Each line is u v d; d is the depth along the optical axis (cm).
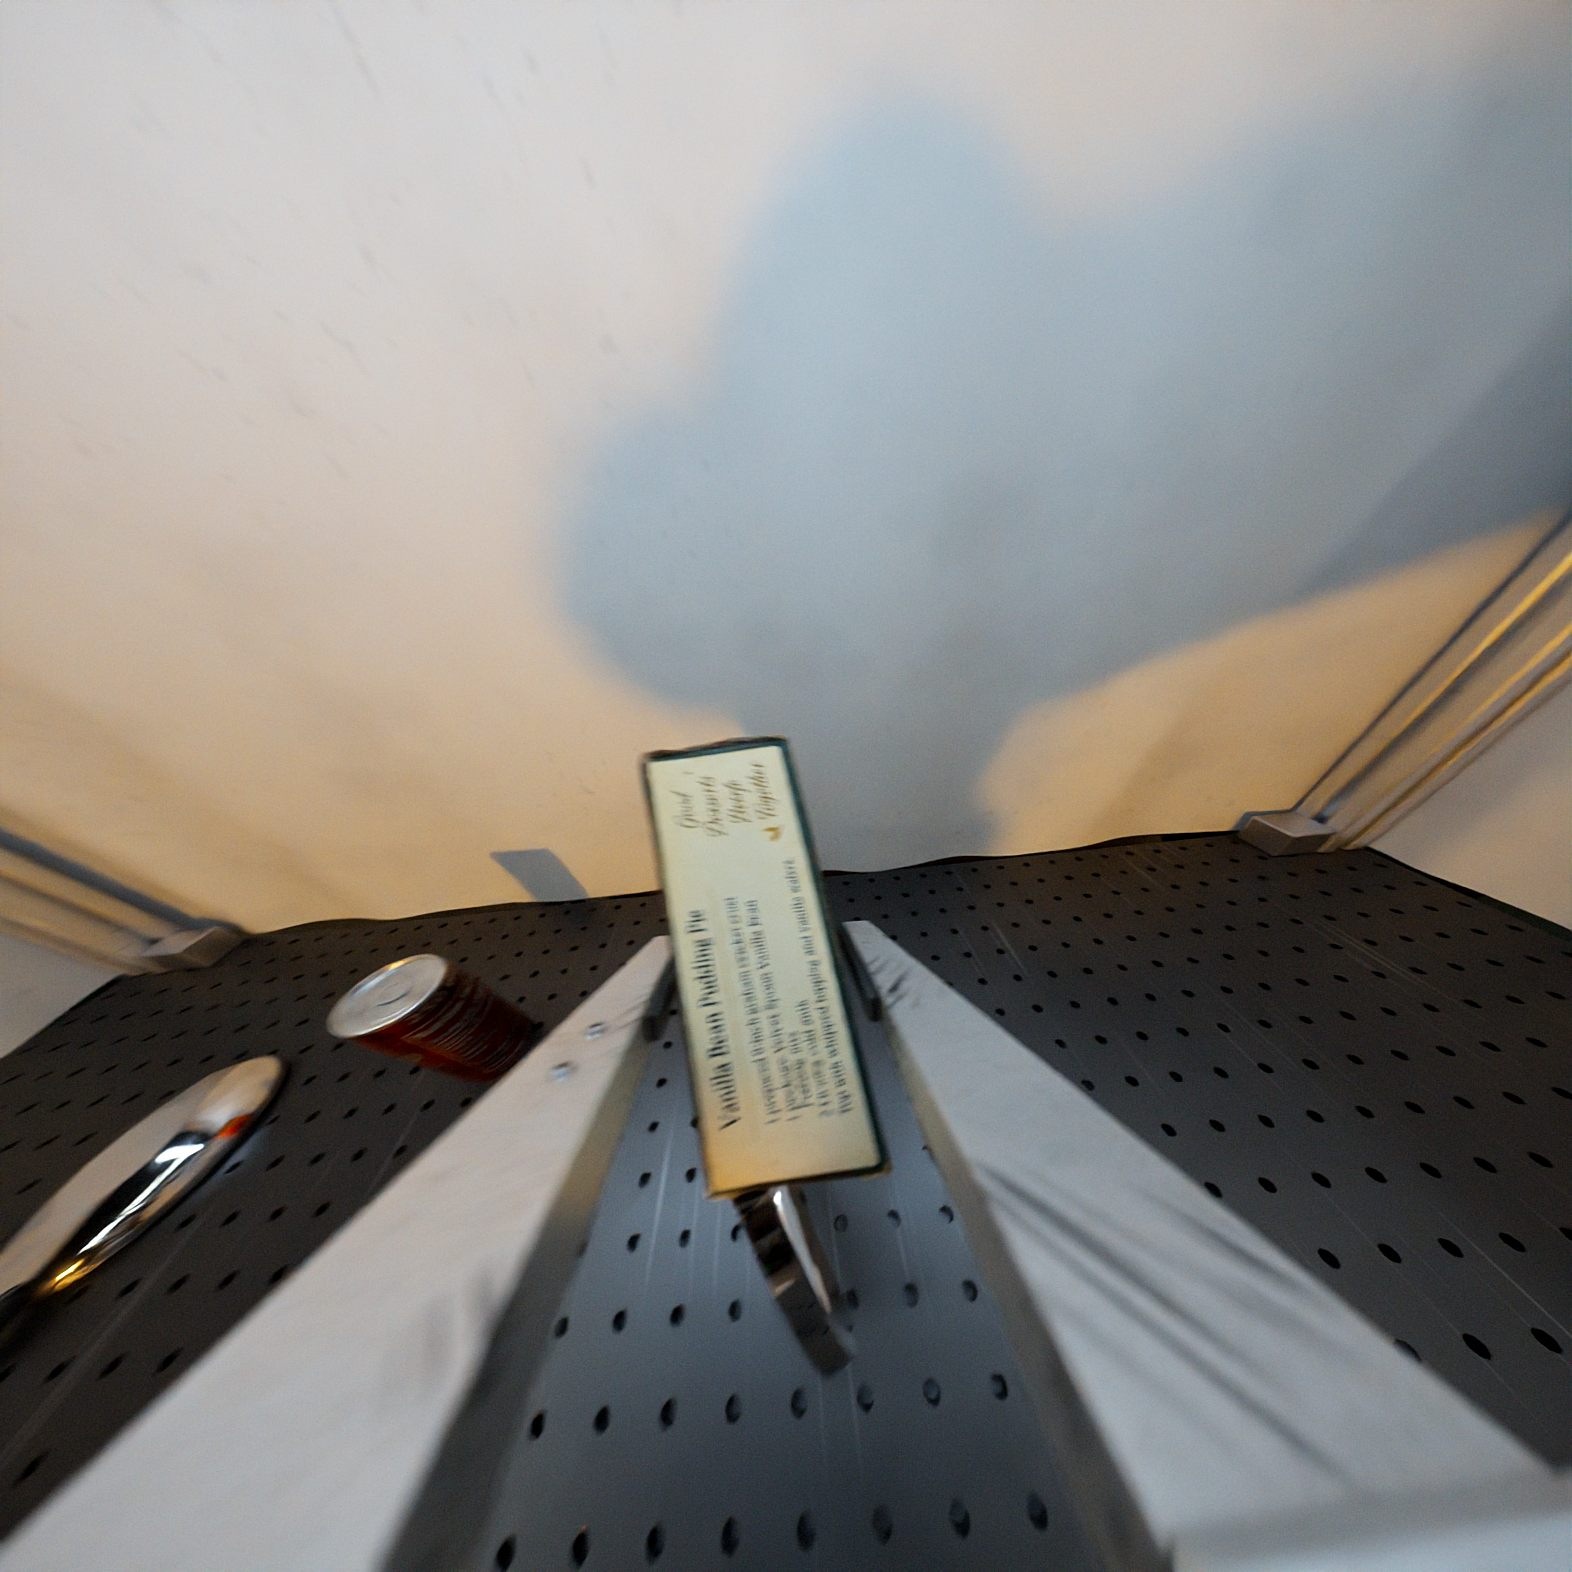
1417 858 35.3
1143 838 60.2
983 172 15.1
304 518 20.7
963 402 19.2
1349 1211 18.7
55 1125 28.1
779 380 18.6
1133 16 13.5
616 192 14.8
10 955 35.1
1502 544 24.9
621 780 33.6
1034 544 23.8
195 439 18.6
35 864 34.2
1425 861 34.8
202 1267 21.1
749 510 21.7
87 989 38.5
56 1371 18.7
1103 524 23.0
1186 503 22.4
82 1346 19.1
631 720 30.0
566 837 37.0
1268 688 31.5
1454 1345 15.6
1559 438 21.7
